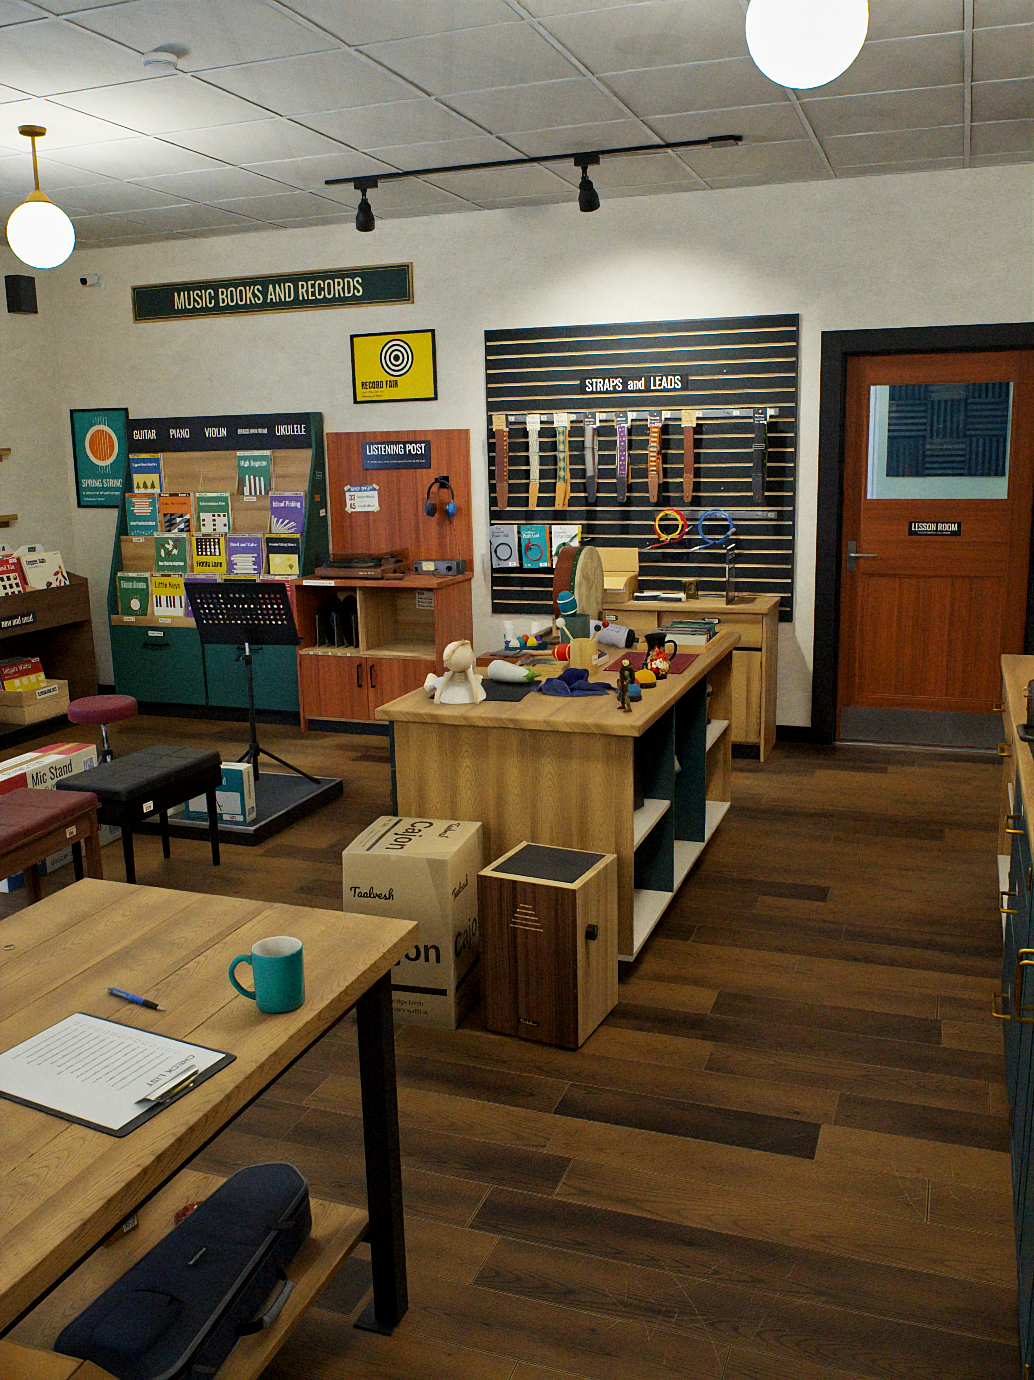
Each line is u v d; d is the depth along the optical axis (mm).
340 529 7160
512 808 3643
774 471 6220
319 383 7037
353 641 6931
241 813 5046
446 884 3312
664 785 4033
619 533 6575
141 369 7440
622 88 4270
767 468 6229
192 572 7272
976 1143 2786
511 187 5936
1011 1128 2572
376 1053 2138
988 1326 2205
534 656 4533
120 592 7399
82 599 7178
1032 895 2391
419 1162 2772
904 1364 2120
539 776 3591
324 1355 2178
